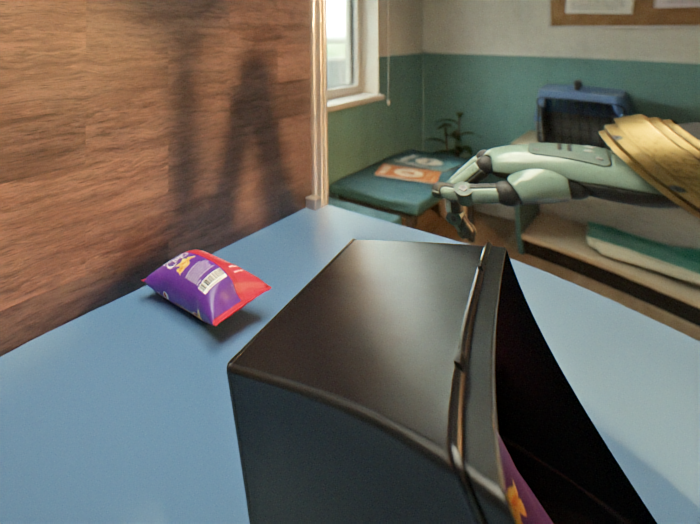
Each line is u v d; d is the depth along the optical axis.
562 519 0.478
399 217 1.791
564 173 0.356
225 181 0.942
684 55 2.441
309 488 0.332
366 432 0.307
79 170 0.709
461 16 3.058
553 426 0.500
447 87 3.116
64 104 0.692
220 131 0.933
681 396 0.683
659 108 2.482
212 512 0.453
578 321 0.753
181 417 0.526
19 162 0.644
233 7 0.966
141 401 0.547
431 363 0.342
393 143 2.887
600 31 2.584
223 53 0.942
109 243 0.746
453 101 3.089
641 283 2.220
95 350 0.630
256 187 1.012
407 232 0.999
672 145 0.330
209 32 0.914
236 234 0.964
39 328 0.661
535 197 0.359
